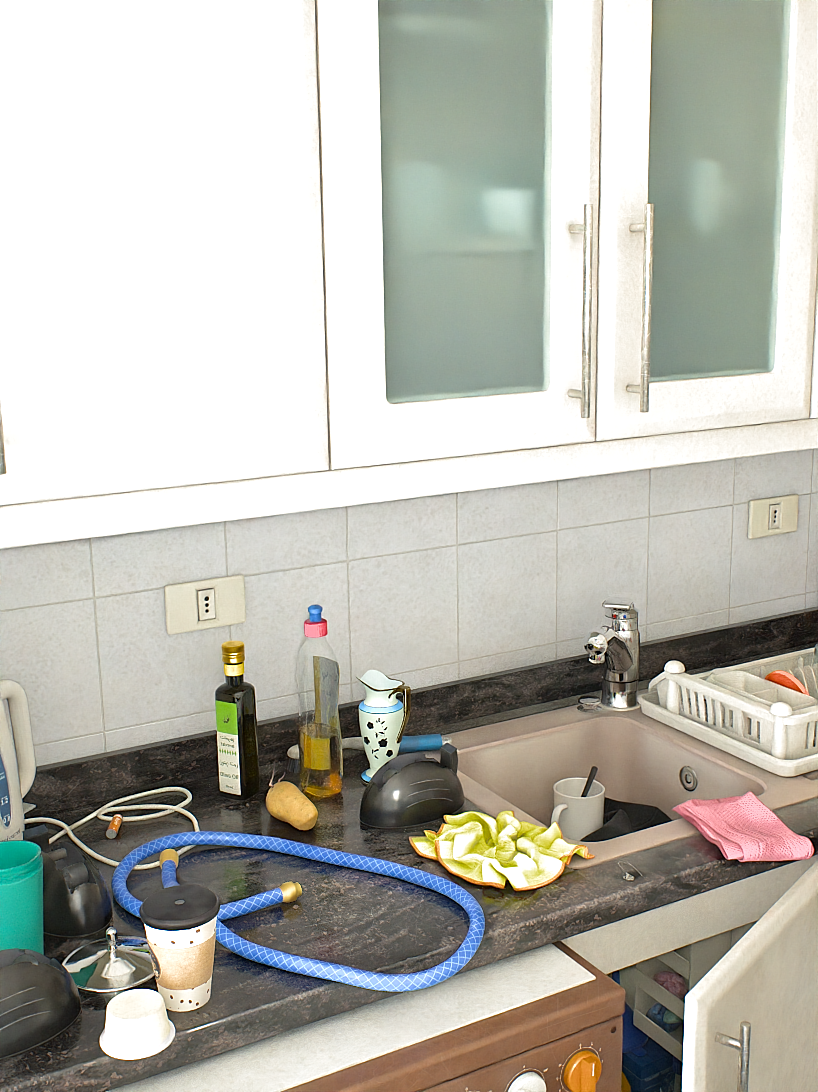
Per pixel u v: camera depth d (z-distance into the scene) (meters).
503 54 1.626
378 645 2.099
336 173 1.536
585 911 1.577
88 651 1.857
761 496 2.463
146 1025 1.291
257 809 1.855
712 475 2.391
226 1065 1.357
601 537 2.288
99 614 1.855
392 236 1.596
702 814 1.774
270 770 1.993
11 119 1.343
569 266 1.724
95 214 1.404
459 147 1.619
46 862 1.541
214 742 1.961
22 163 1.357
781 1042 1.700
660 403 1.845
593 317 1.763
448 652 2.170
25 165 1.359
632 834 1.747
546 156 1.685
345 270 1.563
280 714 2.032
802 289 1.940
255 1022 1.370
